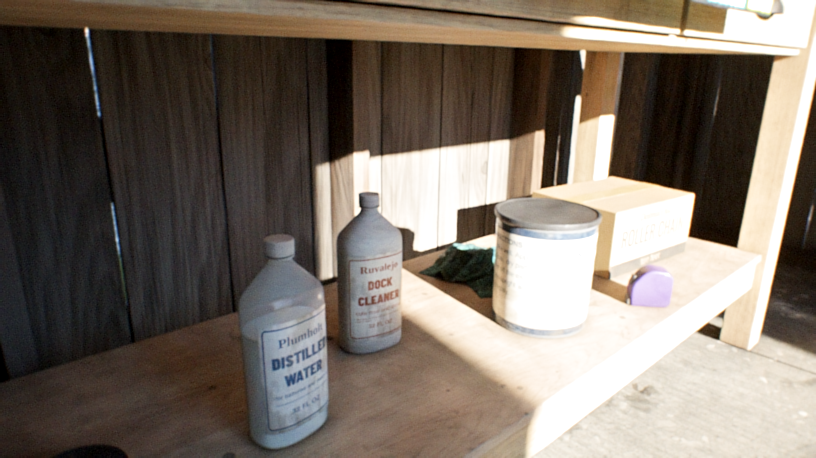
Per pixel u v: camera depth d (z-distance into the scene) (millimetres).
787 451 1021
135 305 983
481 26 503
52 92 828
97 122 877
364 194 795
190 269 1038
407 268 1176
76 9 351
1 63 780
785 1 1012
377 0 405
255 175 1085
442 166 1438
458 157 1472
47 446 627
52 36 812
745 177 2120
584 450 1013
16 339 791
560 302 876
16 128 808
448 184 1469
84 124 866
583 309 908
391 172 1324
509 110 1573
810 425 1097
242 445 636
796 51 1173
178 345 848
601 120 1548
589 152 1589
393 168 1325
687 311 1036
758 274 1327
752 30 931
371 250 789
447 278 1117
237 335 882
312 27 535
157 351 829
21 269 852
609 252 1126
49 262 876
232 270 1098
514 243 872
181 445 633
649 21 683
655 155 2223
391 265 815
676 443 1036
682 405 1151
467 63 1415
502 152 1594
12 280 772
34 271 865
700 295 1075
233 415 688
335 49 1105
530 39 725
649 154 2240
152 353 823
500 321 931
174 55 933
